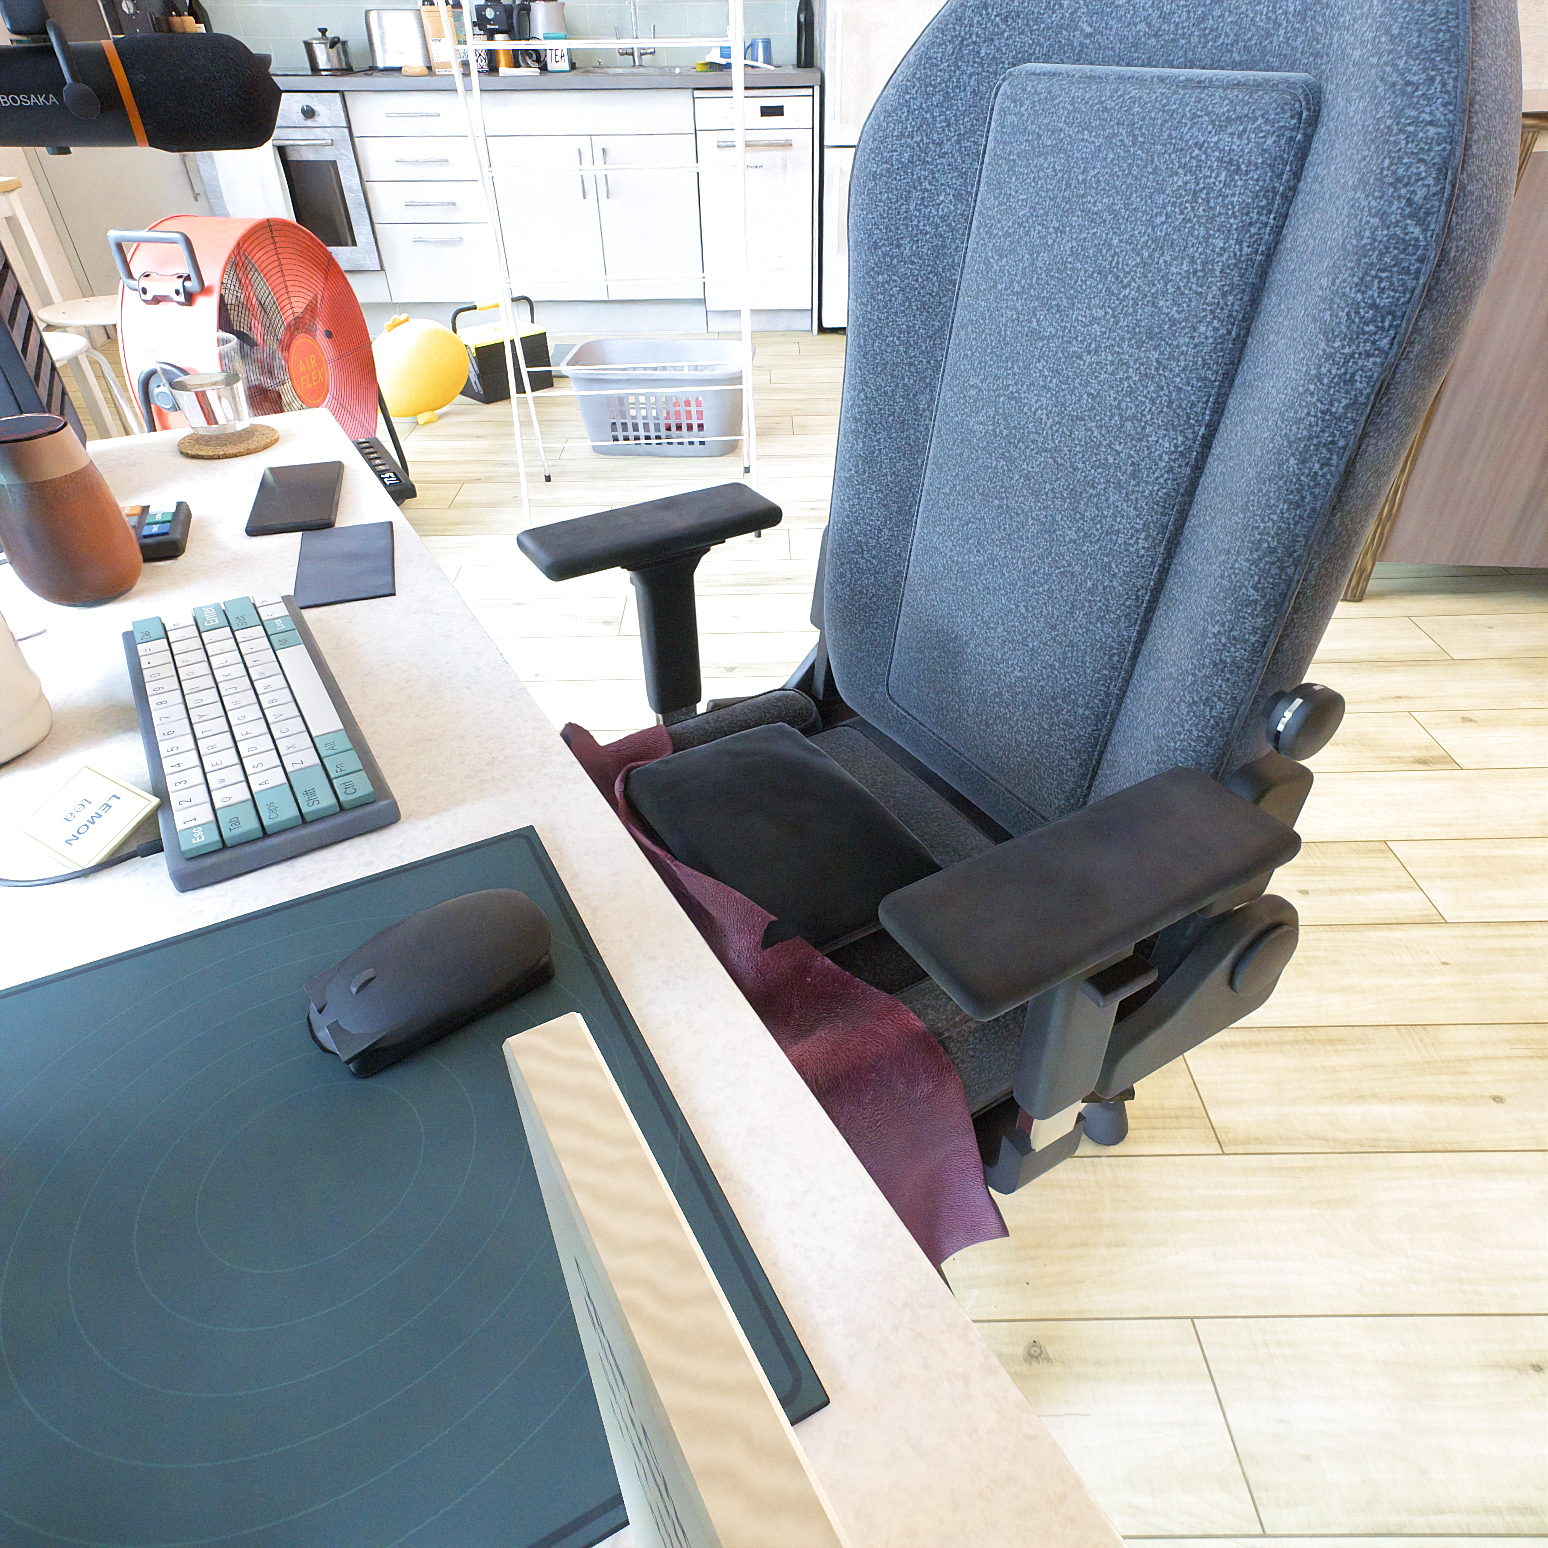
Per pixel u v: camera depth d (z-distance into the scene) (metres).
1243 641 0.706
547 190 4.083
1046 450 0.840
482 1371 0.339
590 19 4.229
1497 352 2.064
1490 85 0.551
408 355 3.333
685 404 3.340
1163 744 0.783
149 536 0.841
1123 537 0.795
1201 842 0.634
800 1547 0.092
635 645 2.295
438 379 3.442
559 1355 0.342
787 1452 0.098
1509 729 1.982
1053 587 0.864
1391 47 0.567
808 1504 0.094
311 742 0.593
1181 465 0.747
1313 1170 1.248
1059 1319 1.111
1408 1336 1.096
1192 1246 1.174
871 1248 0.372
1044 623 0.881
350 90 3.895
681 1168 0.395
